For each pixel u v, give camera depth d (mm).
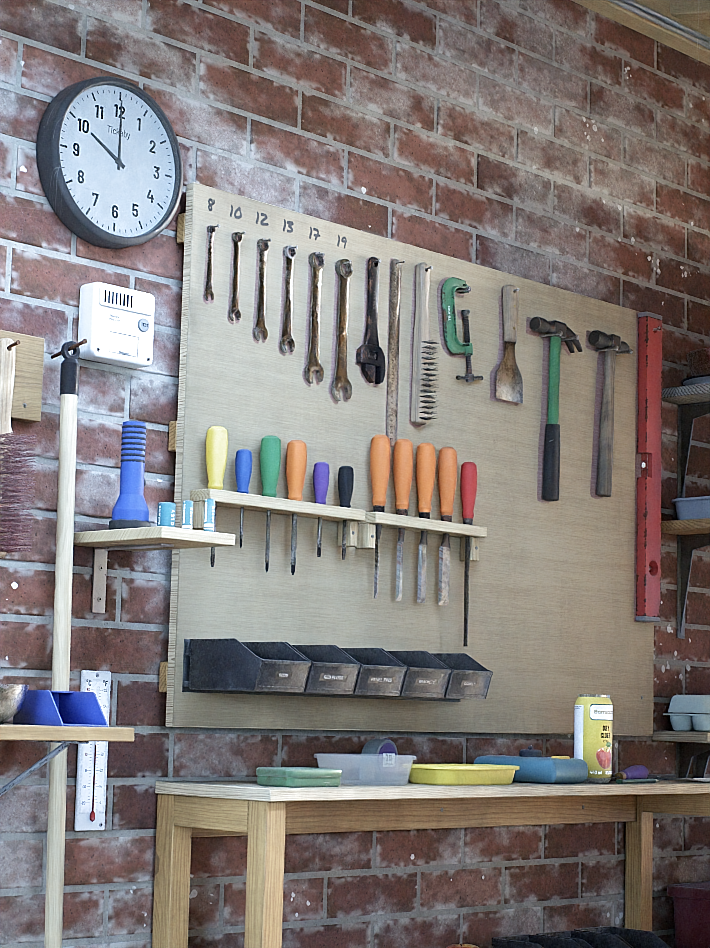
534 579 3458
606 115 3790
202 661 2816
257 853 2672
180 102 2966
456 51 3467
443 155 3420
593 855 3594
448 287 3320
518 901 3425
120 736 2473
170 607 2849
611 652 3612
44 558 2717
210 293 2923
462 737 3350
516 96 3585
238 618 2926
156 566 2867
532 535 3463
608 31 3817
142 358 2827
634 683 3659
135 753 2813
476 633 3331
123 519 2678
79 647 2752
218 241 2951
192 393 2890
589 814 3538
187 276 2908
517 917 3420
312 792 2721
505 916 3396
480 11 3527
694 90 4035
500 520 3400
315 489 3031
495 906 3382
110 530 2670
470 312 3380
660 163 3918
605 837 3623
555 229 3643
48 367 2746
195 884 2882
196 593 2868
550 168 3645
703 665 3909
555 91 3676
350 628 3103
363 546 3110
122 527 2674
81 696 2533
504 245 3525
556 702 3480
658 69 3937
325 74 3211
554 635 3489
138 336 2824
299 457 2989
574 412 3580
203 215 2932
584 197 3718
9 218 2713
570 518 3548
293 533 2985
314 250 3104
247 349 2979
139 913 2797
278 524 3002
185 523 2723
